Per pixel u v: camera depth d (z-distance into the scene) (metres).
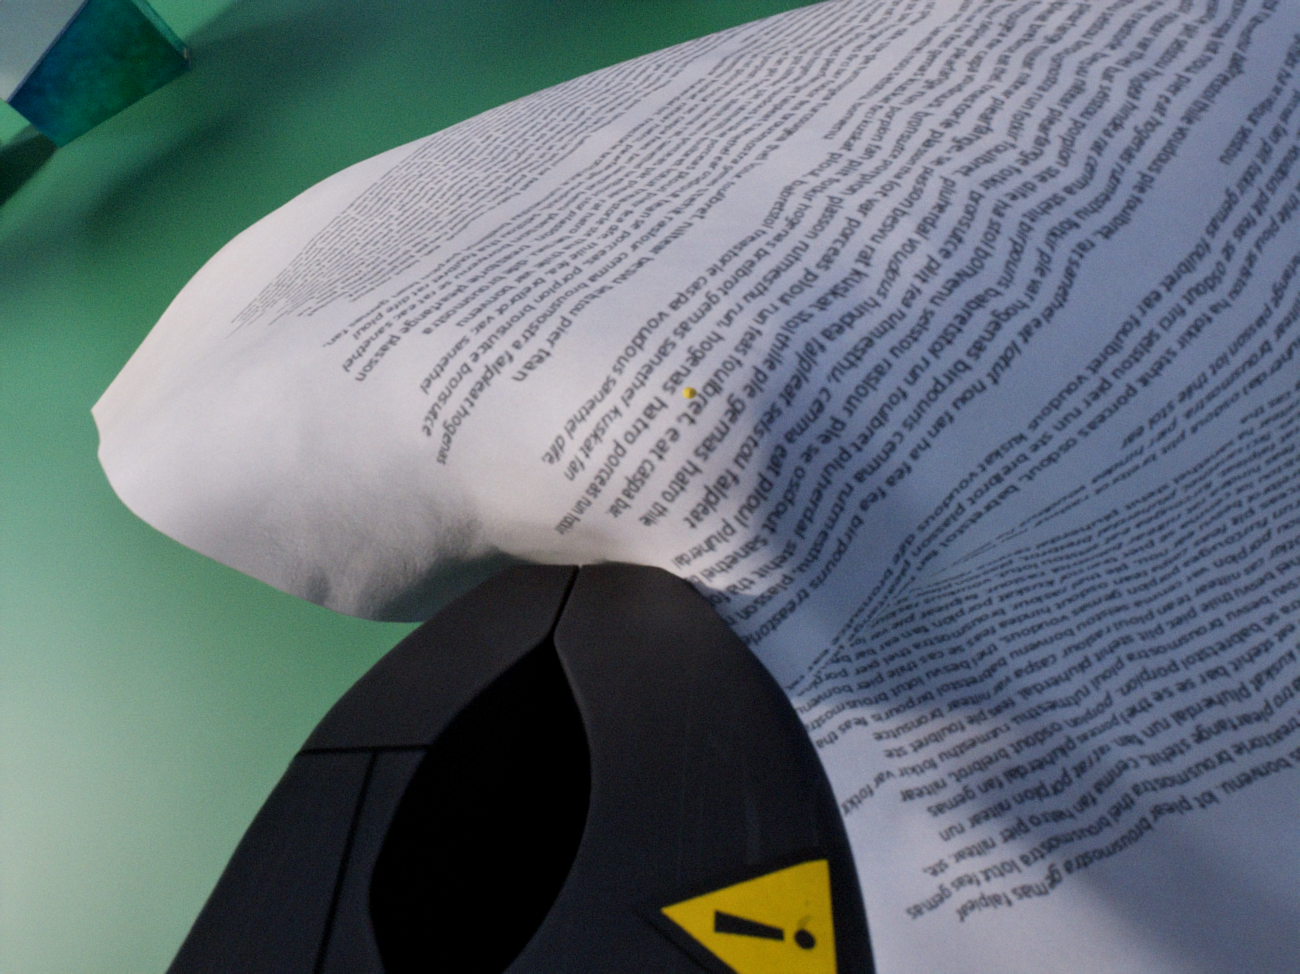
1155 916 0.153
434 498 0.144
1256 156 0.138
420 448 0.141
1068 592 0.157
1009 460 0.127
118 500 0.323
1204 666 0.161
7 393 0.389
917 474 0.123
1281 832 0.152
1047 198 0.133
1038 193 0.134
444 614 0.129
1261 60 0.147
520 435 0.132
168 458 0.162
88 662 0.289
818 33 0.195
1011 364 0.124
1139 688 0.163
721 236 0.141
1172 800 0.158
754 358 0.121
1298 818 0.152
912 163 0.141
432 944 0.094
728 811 0.081
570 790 0.122
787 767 0.085
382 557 0.150
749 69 0.193
